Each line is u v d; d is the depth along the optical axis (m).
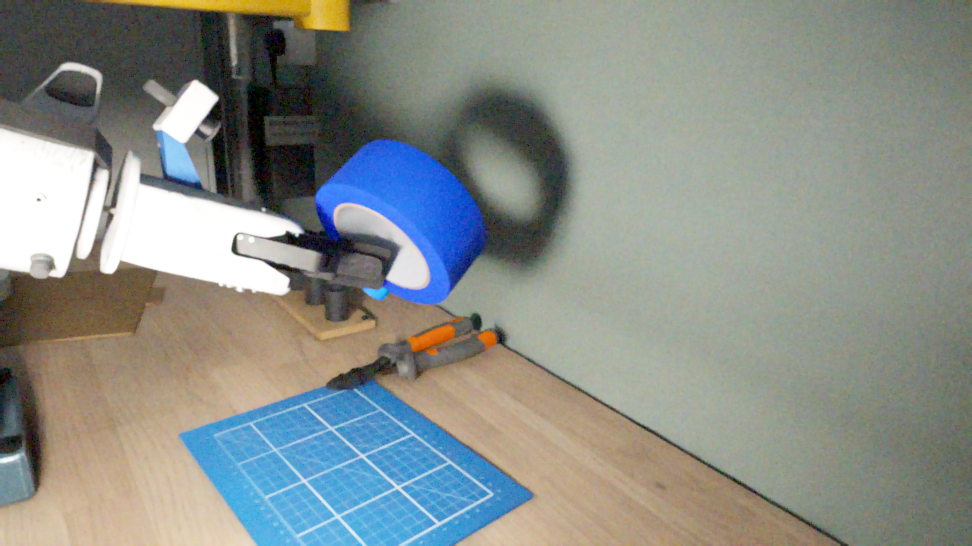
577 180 0.598
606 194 0.572
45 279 0.846
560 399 0.609
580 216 0.603
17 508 0.436
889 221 0.391
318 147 1.071
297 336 0.718
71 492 0.454
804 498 0.466
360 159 0.417
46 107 0.347
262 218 0.381
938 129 0.363
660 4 0.496
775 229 0.450
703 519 0.456
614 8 0.532
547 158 0.626
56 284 0.831
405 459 0.503
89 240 0.352
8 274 0.788
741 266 0.476
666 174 0.517
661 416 0.563
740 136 0.460
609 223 0.575
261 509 0.441
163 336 0.703
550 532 0.436
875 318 0.406
